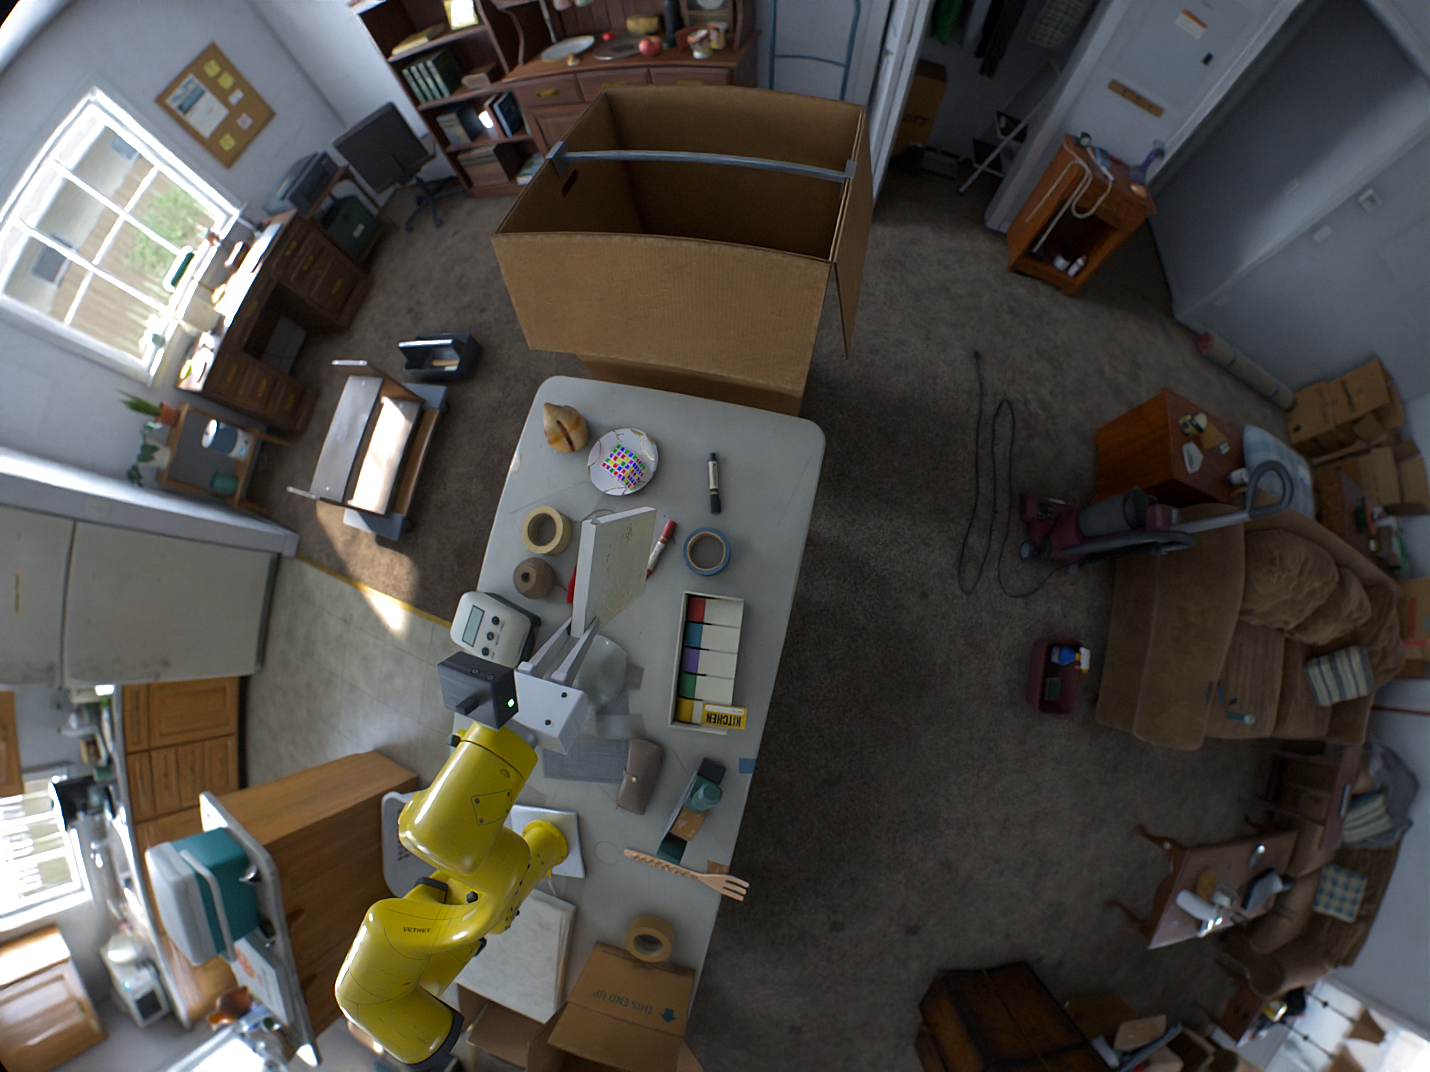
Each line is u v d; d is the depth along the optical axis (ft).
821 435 3.139
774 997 4.500
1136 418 4.676
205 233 2.961
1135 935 4.453
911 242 6.246
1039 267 5.772
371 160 4.241
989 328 6.024
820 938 4.685
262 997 1.494
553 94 4.010
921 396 5.817
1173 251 6.111
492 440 5.678
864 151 2.124
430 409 5.340
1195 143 4.469
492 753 1.015
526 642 2.761
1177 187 5.541
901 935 4.673
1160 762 4.993
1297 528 2.871
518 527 3.029
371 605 5.298
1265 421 5.966
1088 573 5.443
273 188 3.835
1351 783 2.779
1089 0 2.316
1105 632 5.329
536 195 2.018
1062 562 5.466
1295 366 5.192
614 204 2.920
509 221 1.906
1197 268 5.480
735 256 1.839
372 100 4.187
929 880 4.813
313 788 3.392
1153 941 3.371
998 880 4.783
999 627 5.352
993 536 5.513
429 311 6.073
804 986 4.537
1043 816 4.927
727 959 4.618
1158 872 4.658
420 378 5.730
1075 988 4.330
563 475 3.088
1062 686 5.084
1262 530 3.113
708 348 2.390
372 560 5.410
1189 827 4.764
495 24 2.979
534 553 3.002
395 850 4.113
